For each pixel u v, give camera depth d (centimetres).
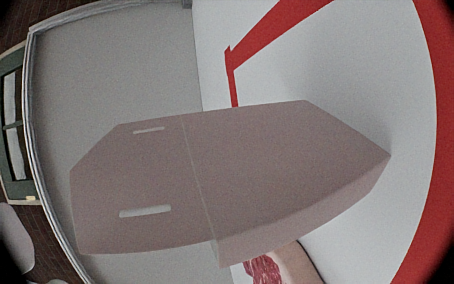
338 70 7.6
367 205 6.6
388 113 5.4
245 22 16.2
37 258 47.6
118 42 39.9
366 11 5.1
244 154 5.8
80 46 36.2
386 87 5.3
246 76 18.4
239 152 5.9
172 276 46.8
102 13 37.2
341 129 7.3
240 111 8.7
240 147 6.1
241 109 9.0
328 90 8.6
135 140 6.4
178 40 45.1
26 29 42.8
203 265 50.1
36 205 51.9
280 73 12.6
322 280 9.3
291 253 11.4
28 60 27.6
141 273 43.5
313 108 9.3
